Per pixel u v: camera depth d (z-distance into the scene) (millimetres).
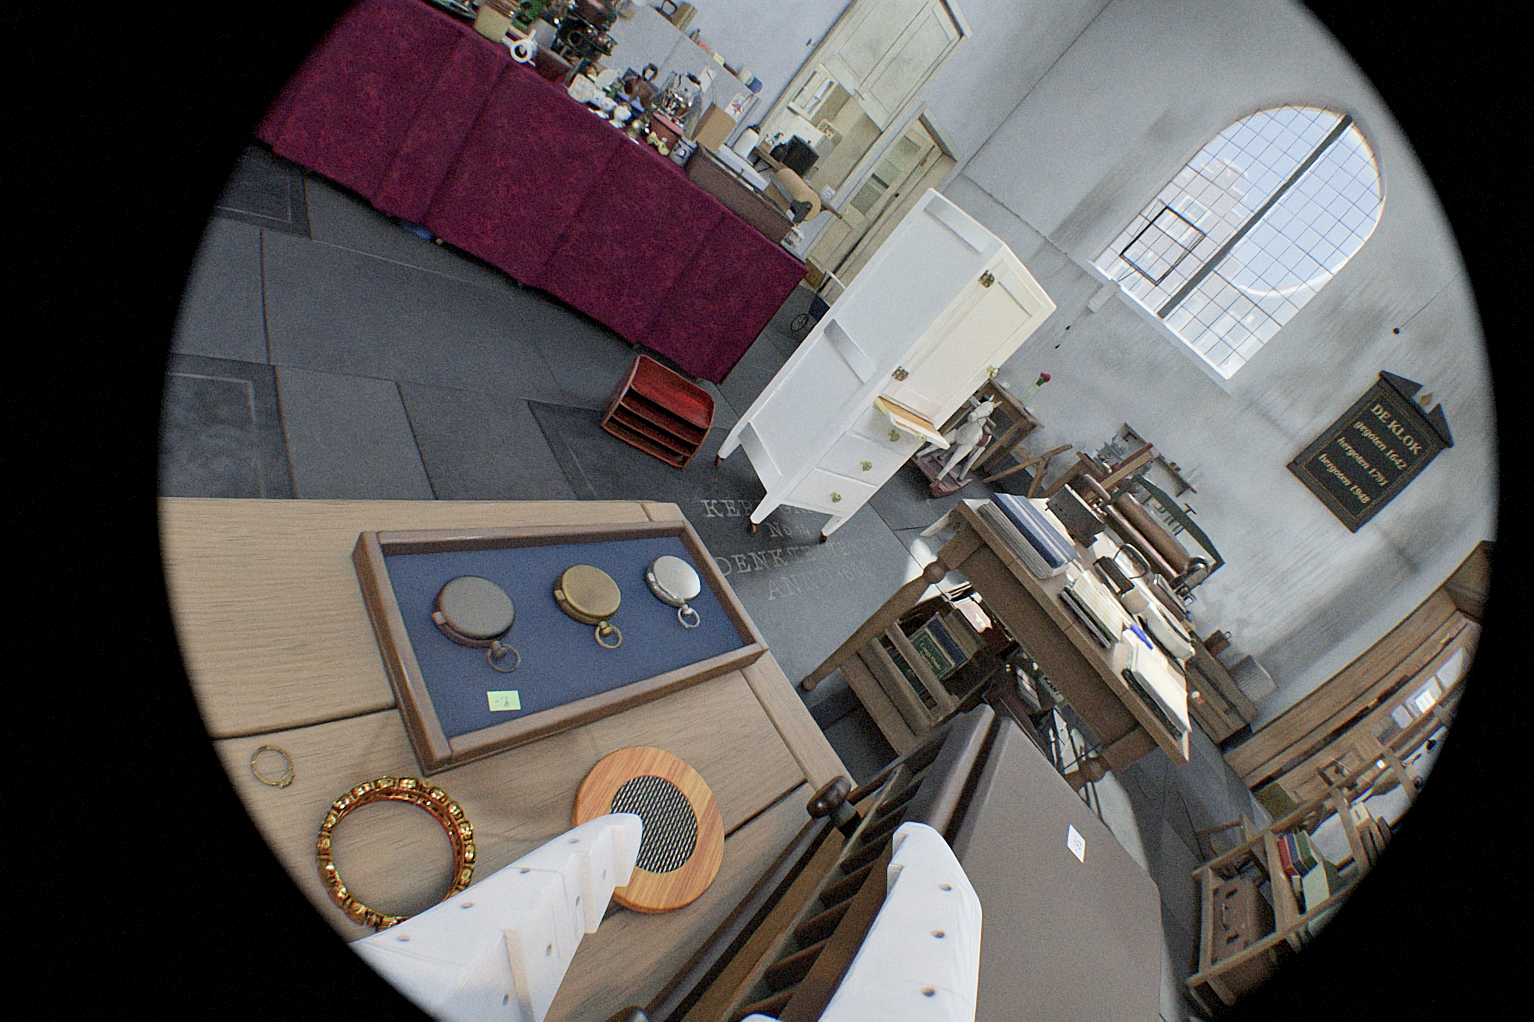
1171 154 5259
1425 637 3632
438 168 1872
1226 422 5004
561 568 429
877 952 61
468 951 56
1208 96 5063
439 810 259
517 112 1842
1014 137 6089
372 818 243
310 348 1334
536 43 1944
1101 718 1294
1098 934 237
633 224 2196
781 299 2559
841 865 282
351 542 336
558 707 333
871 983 56
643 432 2002
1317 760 3968
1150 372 5357
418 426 1427
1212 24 5001
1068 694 1336
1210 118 5062
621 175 2071
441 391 1575
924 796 275
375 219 1921
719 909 328
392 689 293
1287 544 4710
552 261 2201
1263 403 4845
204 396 1022
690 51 3613
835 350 2013
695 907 320
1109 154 5569
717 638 488
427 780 257
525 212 2058
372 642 304
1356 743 3827
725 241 2334
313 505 333
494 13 1694
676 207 2200
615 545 486
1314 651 4549
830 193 5372
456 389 1630
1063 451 5634
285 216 1575
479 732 290
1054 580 1452
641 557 497
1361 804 1955
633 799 338
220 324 1158
